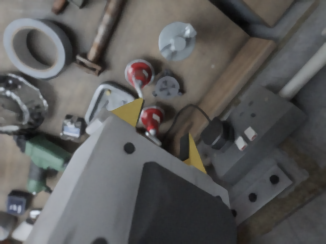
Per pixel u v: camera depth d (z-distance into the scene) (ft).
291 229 0.649
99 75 1.396
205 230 0.245
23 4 1.139
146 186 0.252
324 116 0.723
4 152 1.664
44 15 1.177
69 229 0.183
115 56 1.339
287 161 0.771
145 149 0.318
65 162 1.486
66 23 1.209
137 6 1.197
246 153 0.842
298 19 1.090
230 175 0.905
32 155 1.500
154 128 1.299
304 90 0.850
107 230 0.207
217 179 1.082
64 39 1.186
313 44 0.919
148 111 1.440
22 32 1.147
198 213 0.246
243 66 1.242
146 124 1.373
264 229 0.728
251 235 0.761
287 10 1.217
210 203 0.277
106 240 0.195
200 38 1.326
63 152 1.523
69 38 1.255
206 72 1.455
